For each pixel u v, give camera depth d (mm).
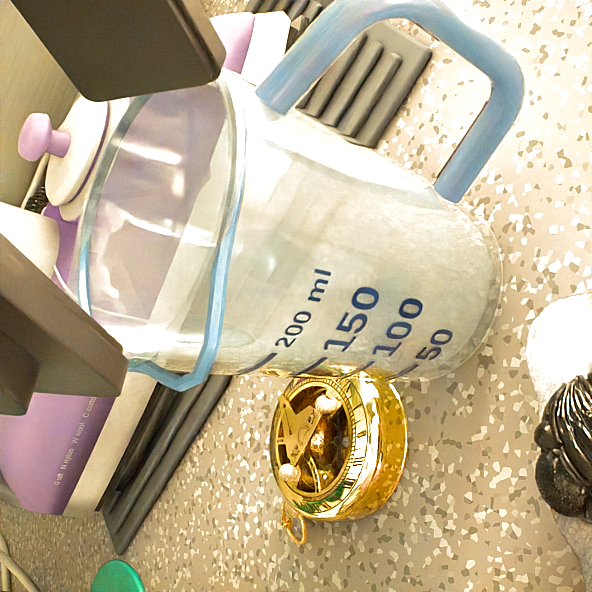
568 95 196
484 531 190
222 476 286
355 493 210
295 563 244
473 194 217
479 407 200
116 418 304
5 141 527
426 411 215
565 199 191
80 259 189
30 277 89
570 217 189
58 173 273
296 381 237
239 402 286
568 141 193
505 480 189
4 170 541
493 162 213
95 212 192
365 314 167
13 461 304
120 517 329
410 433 218
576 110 193
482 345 204
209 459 294
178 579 296
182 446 305
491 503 191
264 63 275
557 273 189
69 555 381
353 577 223
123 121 184
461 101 227
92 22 128
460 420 205
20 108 516
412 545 208
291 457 227
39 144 259
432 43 241
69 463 306
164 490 317
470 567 191
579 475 135
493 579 184
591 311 154
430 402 214
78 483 315
